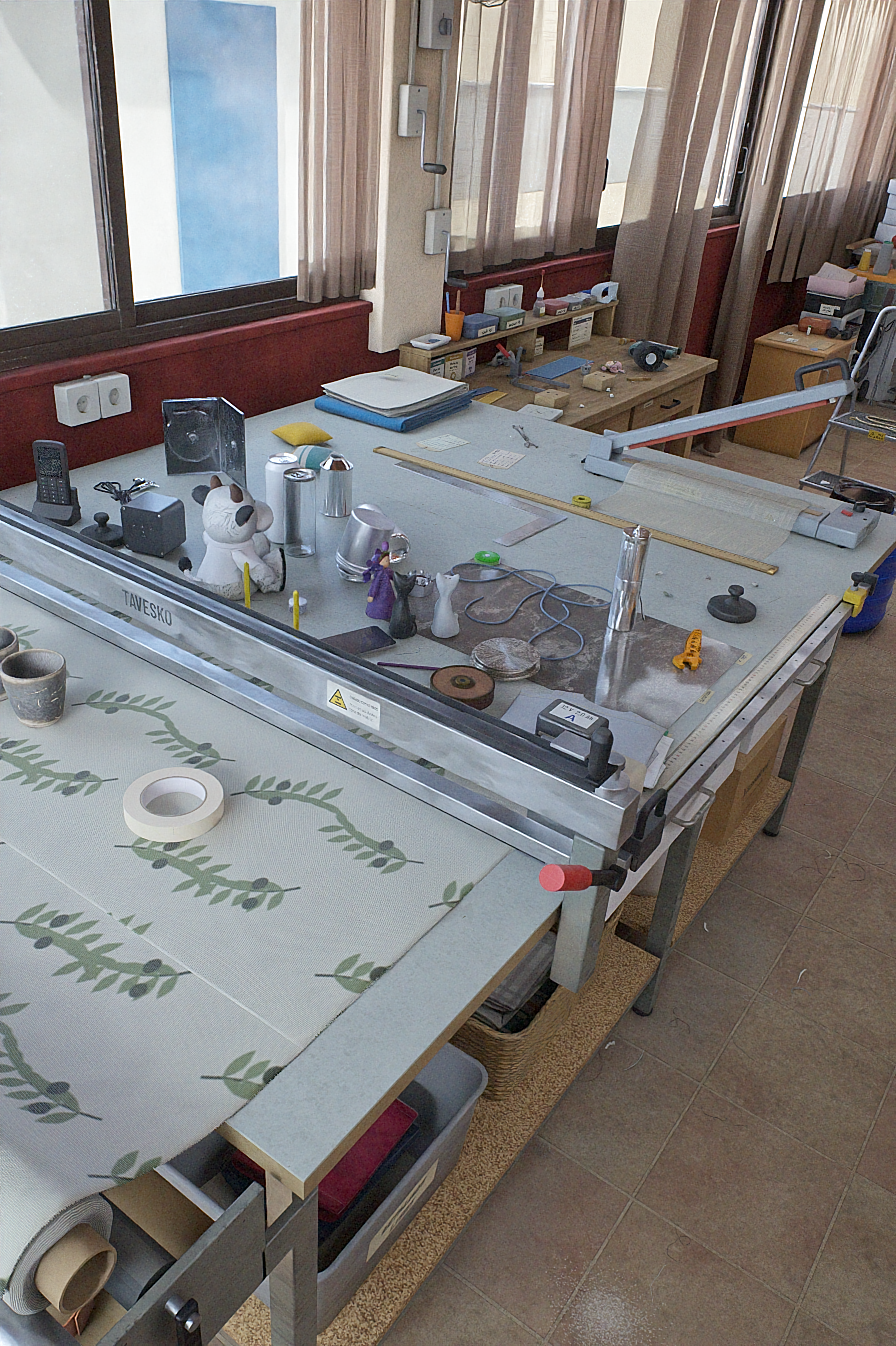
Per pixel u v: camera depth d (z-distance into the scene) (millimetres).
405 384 2815
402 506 2228
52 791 1328
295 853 1260
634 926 2190
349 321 2966
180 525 1943
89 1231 808
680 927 2181
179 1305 833
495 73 2999
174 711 1505
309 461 2335
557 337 3969
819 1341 1670
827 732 3215
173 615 1446
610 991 2018
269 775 1391
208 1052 1010
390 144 2773
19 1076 931
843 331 5439
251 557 1774
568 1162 1909
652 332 4418
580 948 1224
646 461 2444
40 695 1401
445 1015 1070
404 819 1333
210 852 1251
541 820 1253
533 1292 1705
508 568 1996
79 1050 988
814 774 3017
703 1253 1780
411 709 1243
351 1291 1478
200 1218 961
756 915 2499
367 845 1283
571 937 1226
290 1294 1147
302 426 2495
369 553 1871
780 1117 2022
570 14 3225
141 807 1276
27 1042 979
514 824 1229
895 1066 2147
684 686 1664
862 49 5277
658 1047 2145
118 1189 980
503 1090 1767
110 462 2330
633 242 3971
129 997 1060
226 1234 878
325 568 1944
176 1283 837
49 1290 778
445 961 1133
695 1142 1962
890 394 6490
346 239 2742
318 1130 948
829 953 2408
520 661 1652
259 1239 936
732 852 2400
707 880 2312
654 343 3805
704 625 1852
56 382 2259
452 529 2141
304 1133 944
